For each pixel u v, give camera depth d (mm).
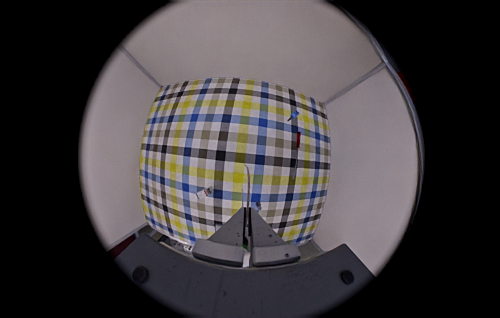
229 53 299
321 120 558
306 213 504
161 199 398
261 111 503
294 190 500
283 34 167
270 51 276
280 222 481
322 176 531
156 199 391
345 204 340
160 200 396
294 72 386
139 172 377
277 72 420
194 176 443
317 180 524
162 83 395
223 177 461
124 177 236
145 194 375
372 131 209
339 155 464
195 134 455
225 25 135
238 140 480
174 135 438
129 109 221
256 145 489
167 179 417
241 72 452
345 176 393
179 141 441
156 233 766
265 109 507
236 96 492
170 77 371
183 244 849
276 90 526
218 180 457
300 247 1100
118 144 191
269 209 478
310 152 526
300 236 492
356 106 285
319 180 526
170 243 1020
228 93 488
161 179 410
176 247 1037
